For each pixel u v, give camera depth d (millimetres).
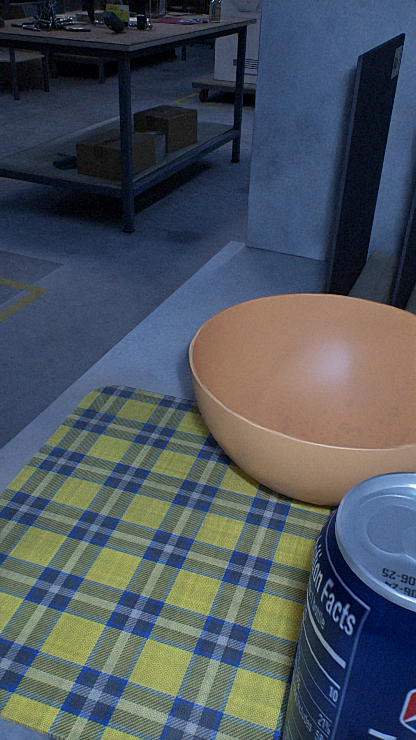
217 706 268
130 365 487
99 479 378
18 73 6017
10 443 407
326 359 428
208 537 344
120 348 507
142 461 392
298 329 425
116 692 271
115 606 306
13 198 3464
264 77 599
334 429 413
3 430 1833
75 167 3237
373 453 291
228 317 398
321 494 317
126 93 2777
